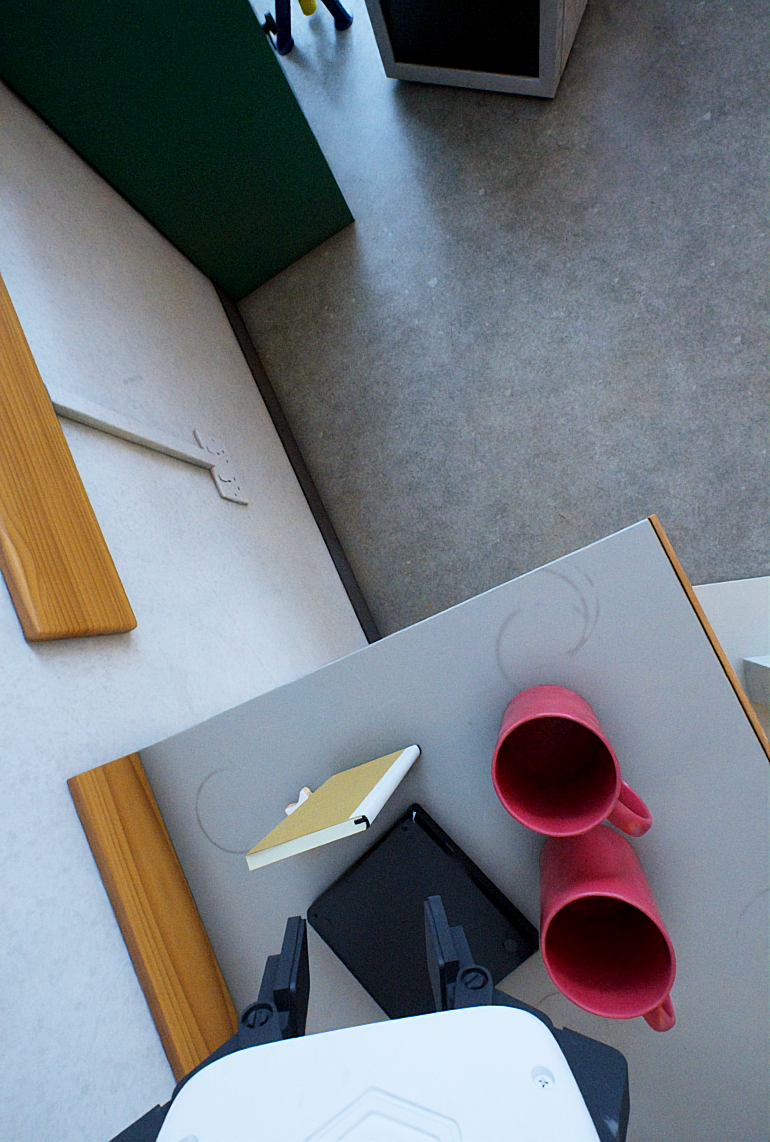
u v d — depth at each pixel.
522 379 1.274
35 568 0.480
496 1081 0.114
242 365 1.319
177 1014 0.428
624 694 0.388
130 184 1.056
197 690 0.642
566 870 0.338
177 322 1.064
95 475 0.640
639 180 1.196
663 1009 0.309
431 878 0.409
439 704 0.425
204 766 0.485
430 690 0.427
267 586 0.929
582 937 0.369
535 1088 0.113
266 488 1.118
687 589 0.375
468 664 0.418
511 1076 0.116
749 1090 0.372
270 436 1.283
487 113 1.282
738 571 1.160
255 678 0.769
